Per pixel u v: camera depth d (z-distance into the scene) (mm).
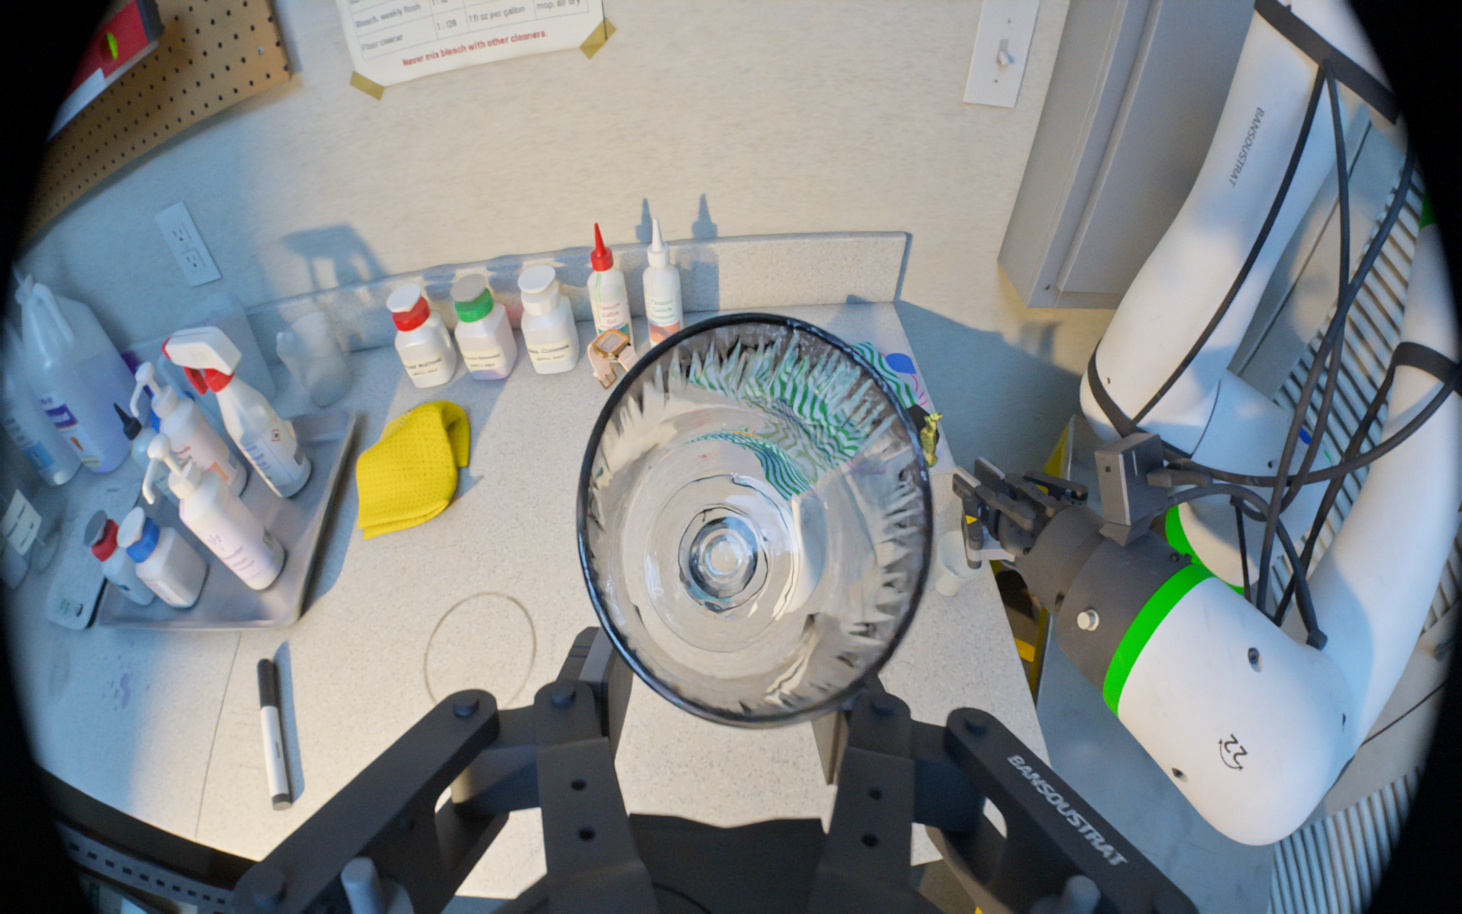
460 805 94
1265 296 642
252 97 442
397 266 633
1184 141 461
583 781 75
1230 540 471
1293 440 239
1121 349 475
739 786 401
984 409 924
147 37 292
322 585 493
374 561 510
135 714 392
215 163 479
